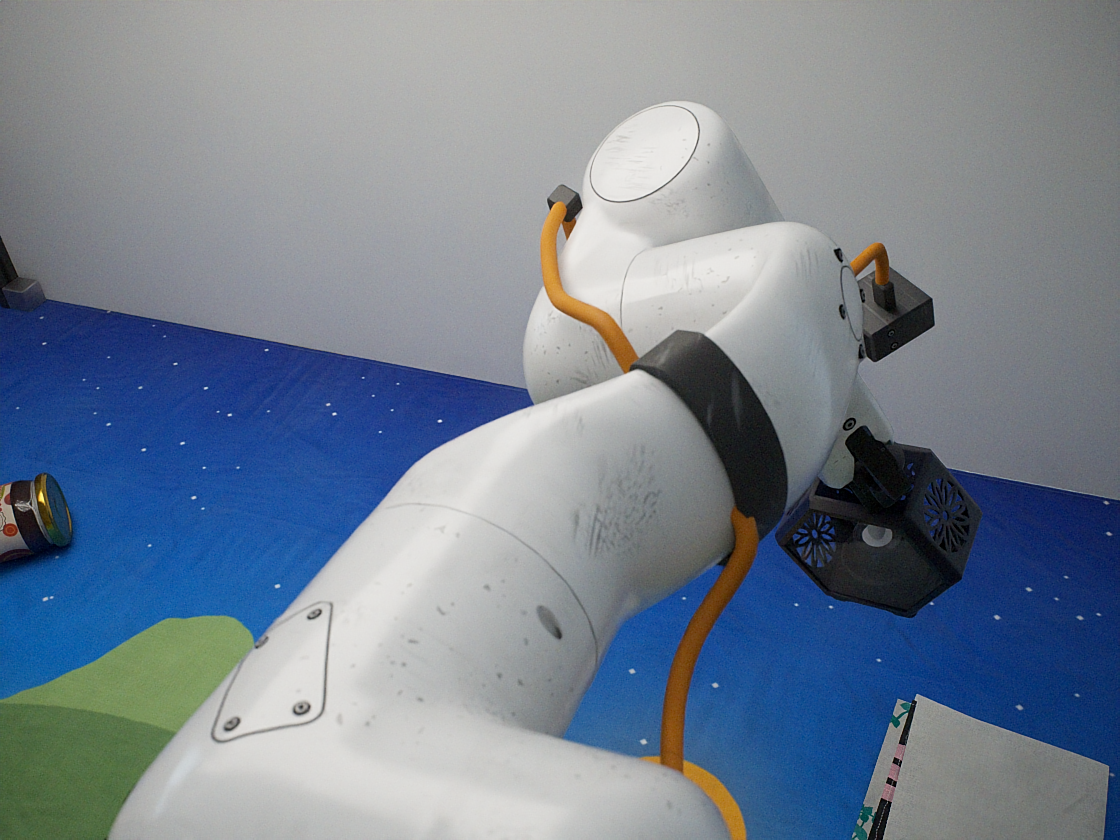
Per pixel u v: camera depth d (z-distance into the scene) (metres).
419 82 1.109
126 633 1.050
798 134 1.003
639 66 1.015
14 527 1.089
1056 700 0.946
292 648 0.244
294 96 1.175
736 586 0.323
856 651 0.997
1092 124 0.907
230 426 1.304
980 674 0.971
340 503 1.187
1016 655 0.986
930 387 1.132
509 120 1.101
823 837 0.853
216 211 1.328
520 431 0.308
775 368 0.326
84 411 1.341
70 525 1.163
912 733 0.920
